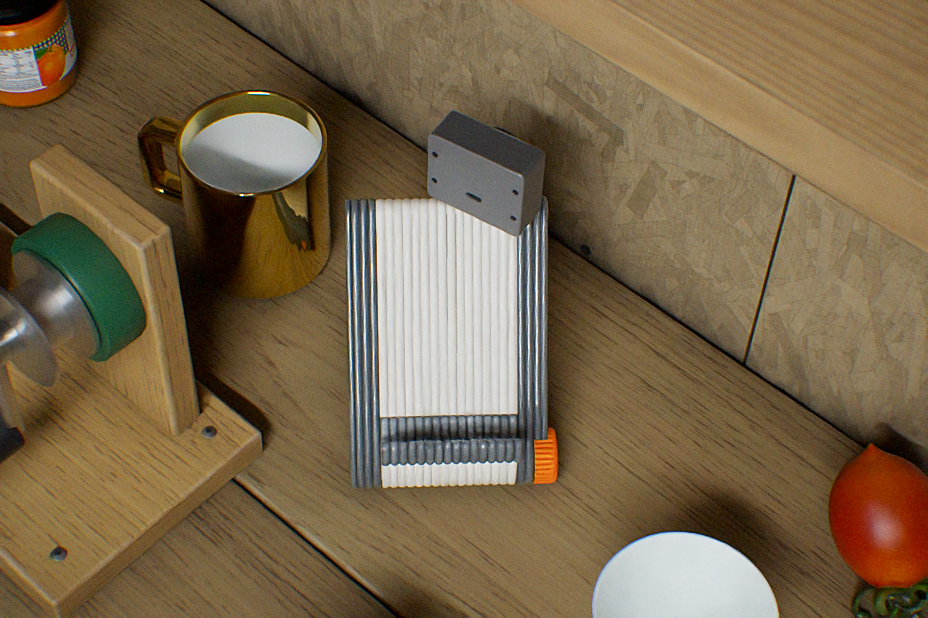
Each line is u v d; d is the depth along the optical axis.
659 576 0.783
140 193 0.998
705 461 0.888
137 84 1.057
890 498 0.800
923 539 0.799
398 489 0.871
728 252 0.891
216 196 0.882
